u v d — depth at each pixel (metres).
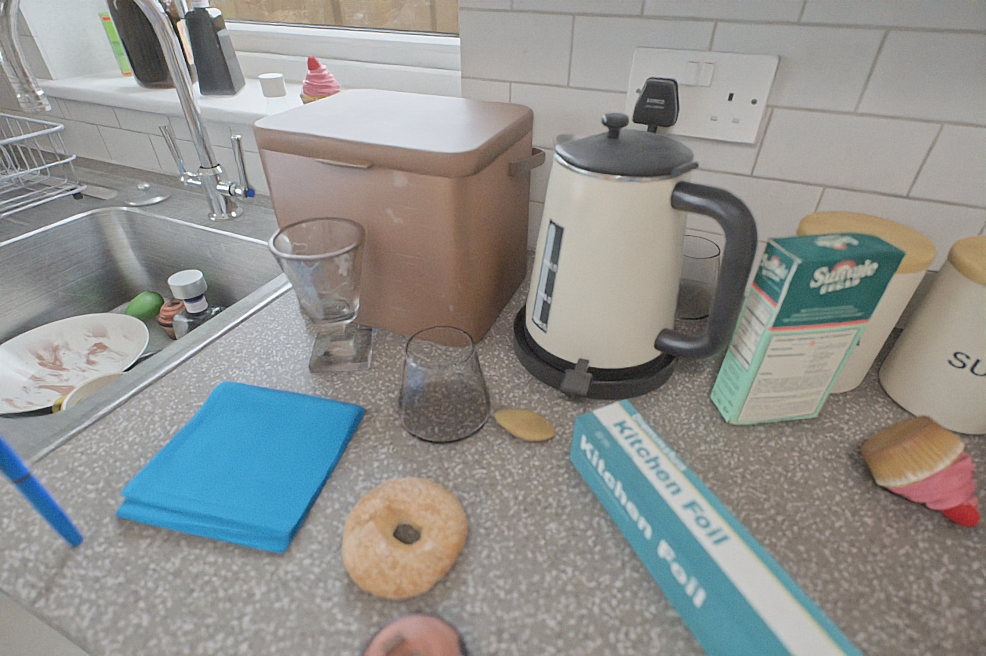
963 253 0.429
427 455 0.440
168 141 0.790
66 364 0.782
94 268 0.871
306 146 0.482
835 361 0.433
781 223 0.591
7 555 0.364
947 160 0.498
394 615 0.333
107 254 0.884
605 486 0.389
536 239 0.738
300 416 0.454
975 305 0.415
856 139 0.519
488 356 0.549
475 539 0.376
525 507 0.399
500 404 0.490
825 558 0.366
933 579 0.354
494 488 0.413
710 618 0.303
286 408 0.460
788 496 0.408
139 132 0.970
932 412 0.467
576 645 0.319
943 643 0.321
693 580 0.310
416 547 0.349
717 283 0.411
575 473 0.425
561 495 0.408
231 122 0.824
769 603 0.291
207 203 0.814
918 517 0.394
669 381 0.519
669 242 0.434
